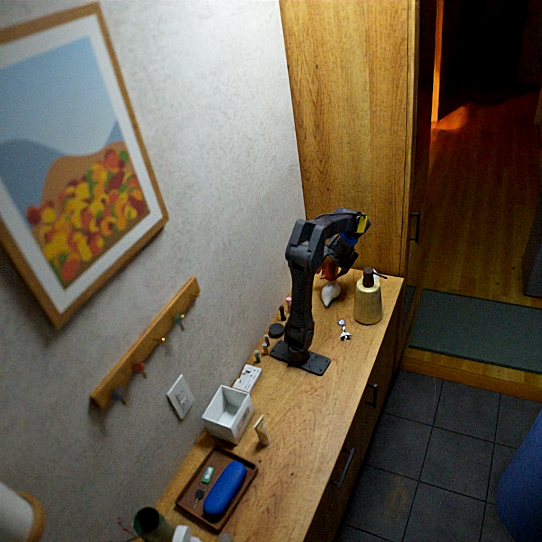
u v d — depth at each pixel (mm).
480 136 4289
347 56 1170
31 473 683
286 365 1356
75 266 692
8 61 515
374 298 1365
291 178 1455
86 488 814
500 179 3571
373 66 1156
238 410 1244
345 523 1685
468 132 4403
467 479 1729
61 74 593
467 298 2557
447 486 1724
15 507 542
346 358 1338
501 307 2451
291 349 1316
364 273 1337
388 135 1272
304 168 1494
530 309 2395
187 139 920
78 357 750
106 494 873
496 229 3041
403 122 1223
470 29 7305
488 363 2168
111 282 796
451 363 2220
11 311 611
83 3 612
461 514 1621
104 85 670
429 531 1595
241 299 1288
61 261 664
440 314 2497
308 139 1411
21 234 589
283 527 965
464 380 2123
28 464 675
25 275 607
